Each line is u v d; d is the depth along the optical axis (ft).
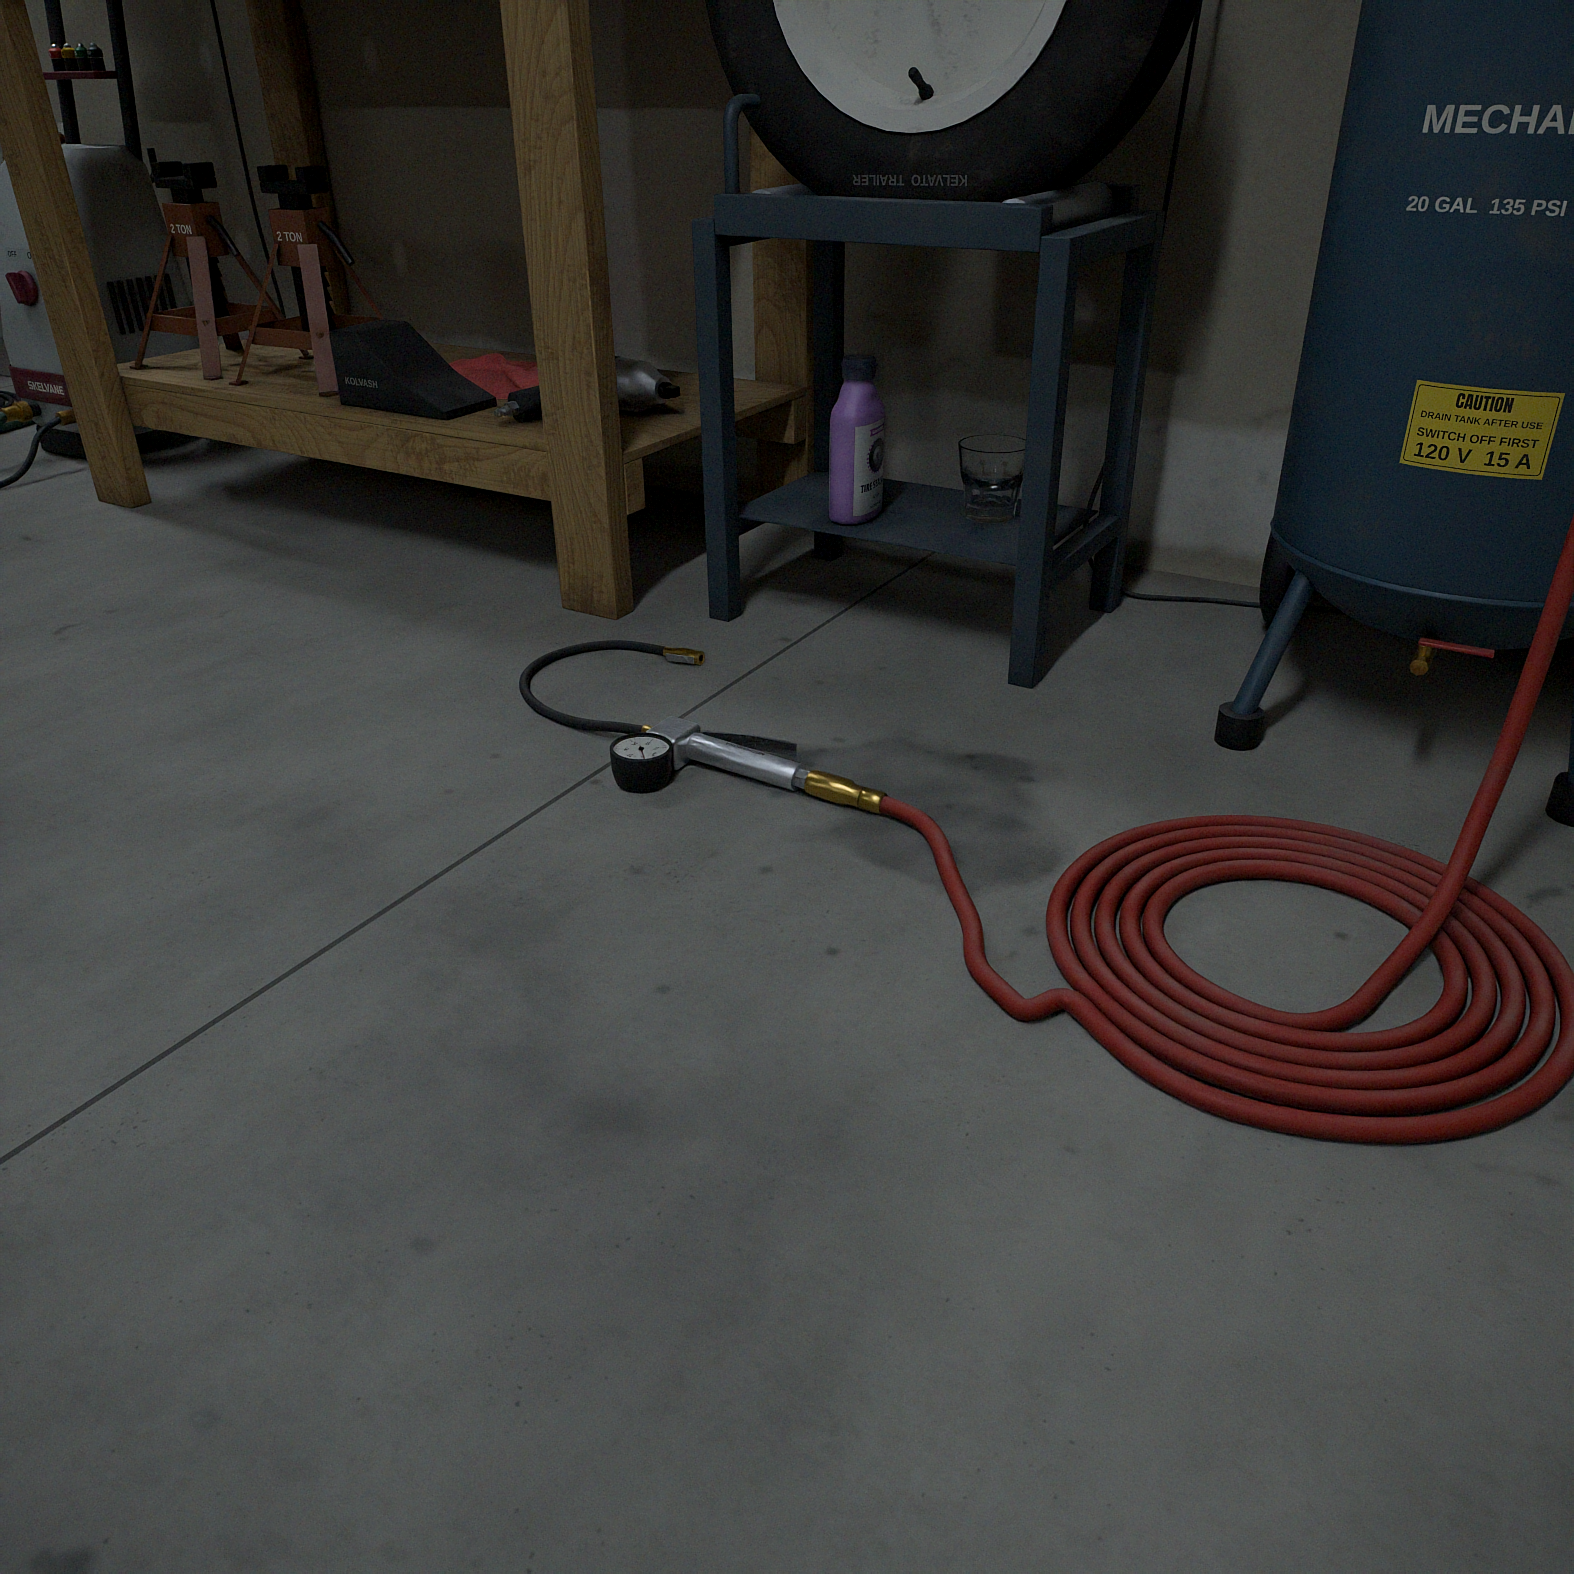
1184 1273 2.410
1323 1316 2.324
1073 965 3.154
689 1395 2.201
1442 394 3.542
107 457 6.691
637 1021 3.069
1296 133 4.786
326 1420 2.168
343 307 7.591
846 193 4.588
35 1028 3.074
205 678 4.853
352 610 5.452
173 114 7.750
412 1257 2.465
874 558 5.950
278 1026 3.069
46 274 6.314
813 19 4.471
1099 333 5.462
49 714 4.594
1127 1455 2.096
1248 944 3.308
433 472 5.675
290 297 7.884
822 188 4.646
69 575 5.880
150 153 7.637
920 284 5.779
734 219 4.508
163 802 4.026
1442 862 3.635
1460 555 3.682
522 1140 2.731
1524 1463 2.076
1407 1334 2.289
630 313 6.648
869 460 4.917
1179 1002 3.053
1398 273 3.536
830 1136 2.731
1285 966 3.226
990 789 4.034
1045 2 4.041
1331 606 5.356
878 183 4.499
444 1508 2.032
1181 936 3.342
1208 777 4.085
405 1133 2.754
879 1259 2.447
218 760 4.269
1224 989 3.070
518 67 4.457
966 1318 2.329
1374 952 3.272
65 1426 2.164
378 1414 2.176
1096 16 3.933
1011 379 5.745
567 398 4.953
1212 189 5.010
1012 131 4.199
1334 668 4.808
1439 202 3.390
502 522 6.496
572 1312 2.351
